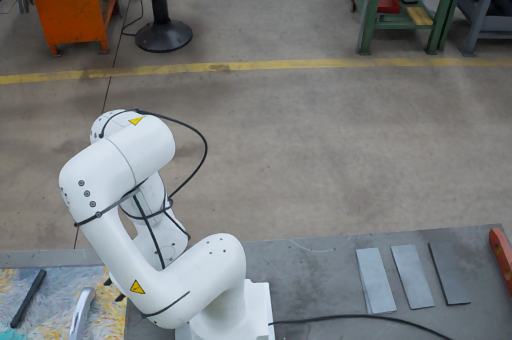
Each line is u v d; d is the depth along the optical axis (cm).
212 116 267.6
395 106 276.0
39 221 216.6
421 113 272.2
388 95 282.9
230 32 328.1
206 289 65.1
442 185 234.7
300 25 335.8
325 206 225.1
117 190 61.4
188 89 284.0
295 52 312.0
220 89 284.2
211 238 69.2
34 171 238.0
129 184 62.9
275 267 99.2
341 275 98.0
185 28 324.0
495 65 308.8
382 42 323.1
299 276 97.8
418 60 309.3
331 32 330.2
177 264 66.1
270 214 221.6
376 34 330.1
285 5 355.8
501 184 235.4
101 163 59.9
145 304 61.6
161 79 290.7
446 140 257.1
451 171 241.3
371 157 247.4
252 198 228.0
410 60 308.9
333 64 303.4
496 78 298.6
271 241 103.7
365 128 262.5
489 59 313.5
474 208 224.7
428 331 89.3
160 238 81.3
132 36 324.7
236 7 352.7
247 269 98.8
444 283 95.8
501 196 230.0
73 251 100.9
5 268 97.3
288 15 345.3
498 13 326.7
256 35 325.7
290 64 302.5
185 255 67.5
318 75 295.0
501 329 89.1
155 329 89.4
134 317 91.0
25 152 247.3
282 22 338.3
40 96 279.8
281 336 88.9
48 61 305.0
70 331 85.0
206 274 65.4
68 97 278.9
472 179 237.6
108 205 60.0
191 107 272.7
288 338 88.6
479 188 233.5
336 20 341.9
